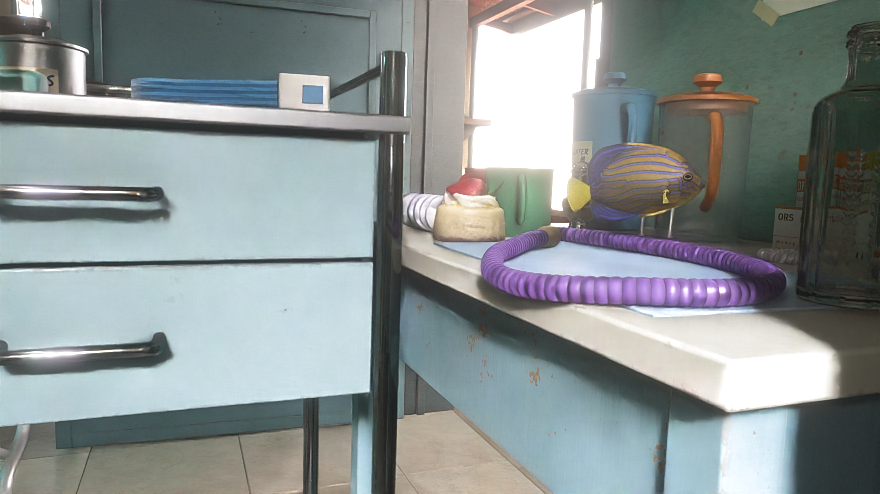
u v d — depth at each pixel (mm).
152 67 1814
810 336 306
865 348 288
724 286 349
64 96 472
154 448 1893
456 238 681
